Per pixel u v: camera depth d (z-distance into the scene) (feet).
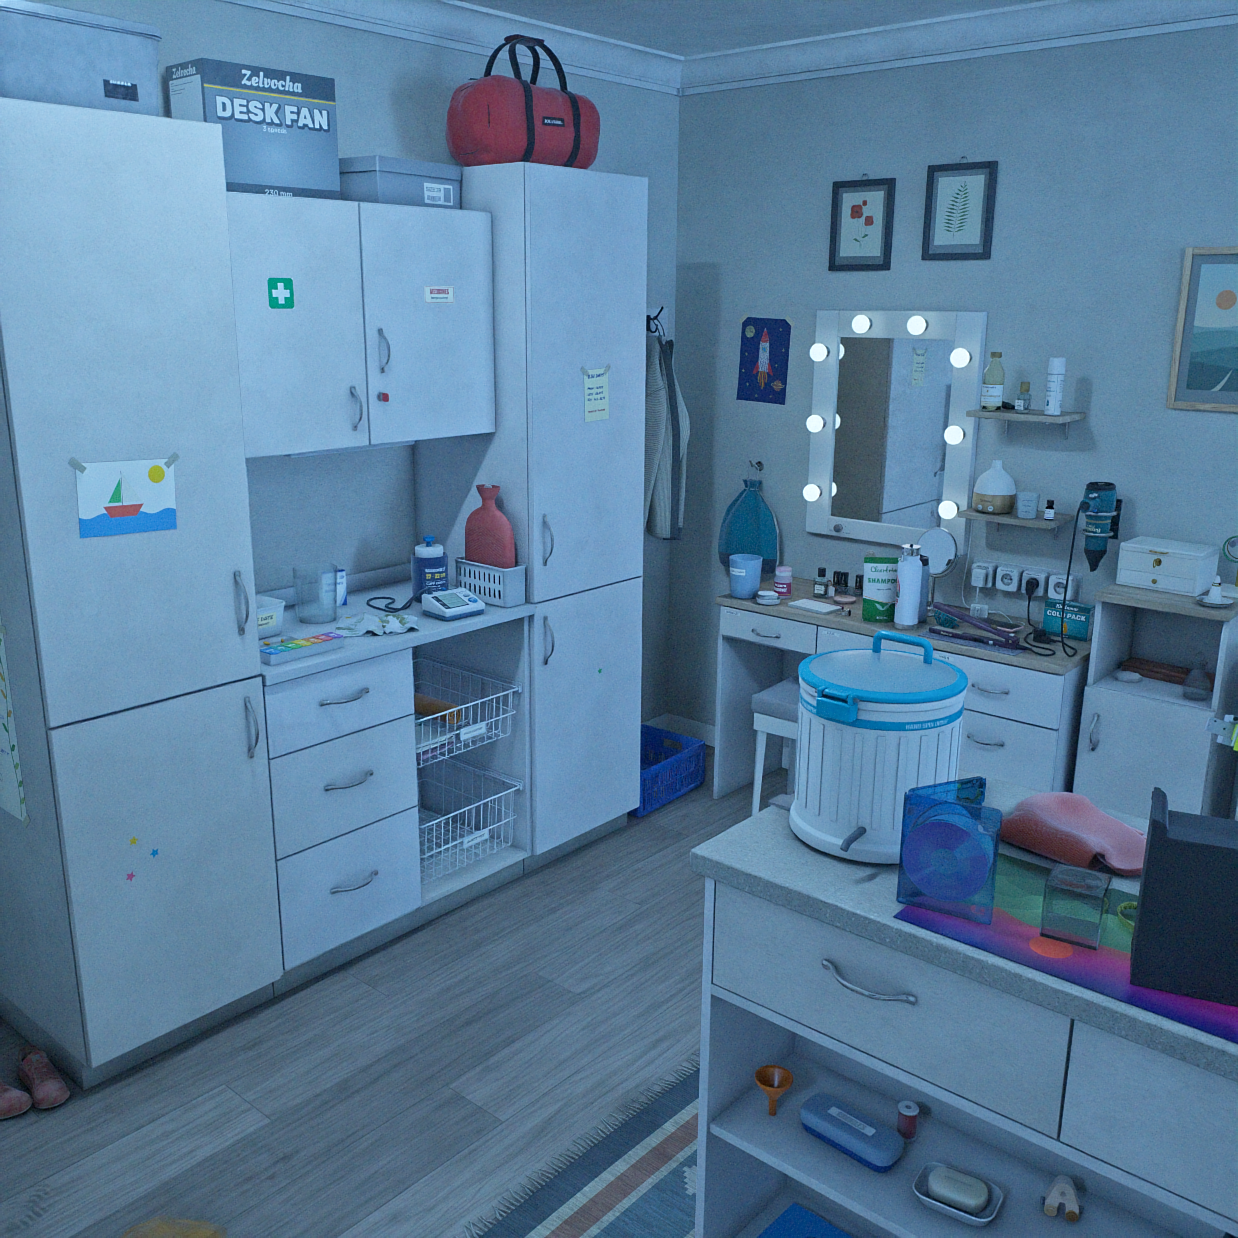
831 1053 7.092
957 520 12.964
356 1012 9.979
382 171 10.162
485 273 10.919
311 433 9.808
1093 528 11.692
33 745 8.322
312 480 11.369
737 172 14.071
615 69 13.444
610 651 12.510
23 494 7.693
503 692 11.537
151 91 8.286
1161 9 10.793
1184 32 10.758
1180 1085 4.805
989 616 12.832
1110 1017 4.886
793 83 13.379
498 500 11.537
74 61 7.836
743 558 13.705
